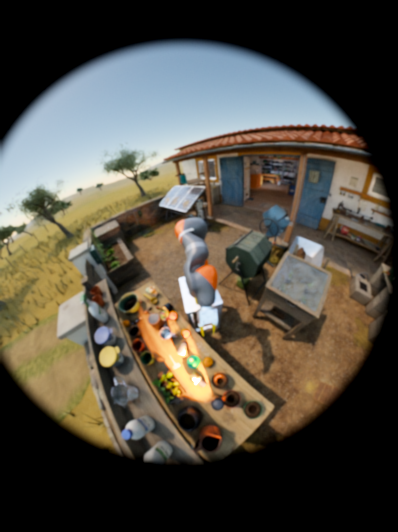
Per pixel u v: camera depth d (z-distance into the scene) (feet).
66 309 2.902
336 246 7.305
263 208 15.238
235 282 7.384
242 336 4.908
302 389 2.417
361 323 2.915
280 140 4.954
